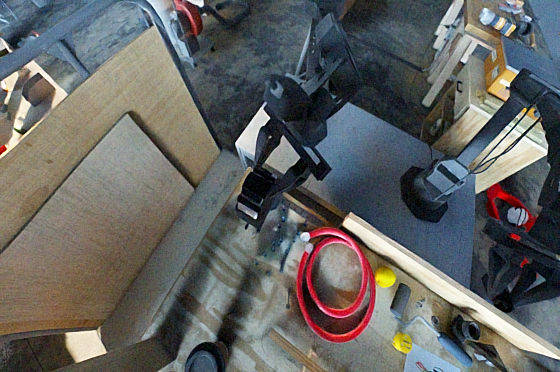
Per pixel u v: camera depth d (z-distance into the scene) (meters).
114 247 0.821
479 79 1.107
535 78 0.342
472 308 0.477
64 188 0.576
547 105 0.289
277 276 0.559
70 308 0.700
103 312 0.858
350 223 0.551
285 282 0.553
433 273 0.473
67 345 1.065
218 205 1.157
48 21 2.851
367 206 0.689
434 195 0.622
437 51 2.359
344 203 0.692
